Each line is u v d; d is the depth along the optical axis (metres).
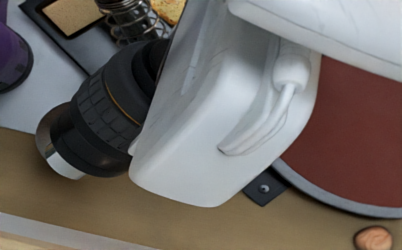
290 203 0.768
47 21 0.740
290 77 0.247
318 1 0.221
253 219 0.769
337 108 0.736
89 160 0.418
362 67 0.238
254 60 0.269
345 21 0.223
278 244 0.770
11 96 0.768
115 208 0.772
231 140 0.264
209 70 0.272
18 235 0.369
